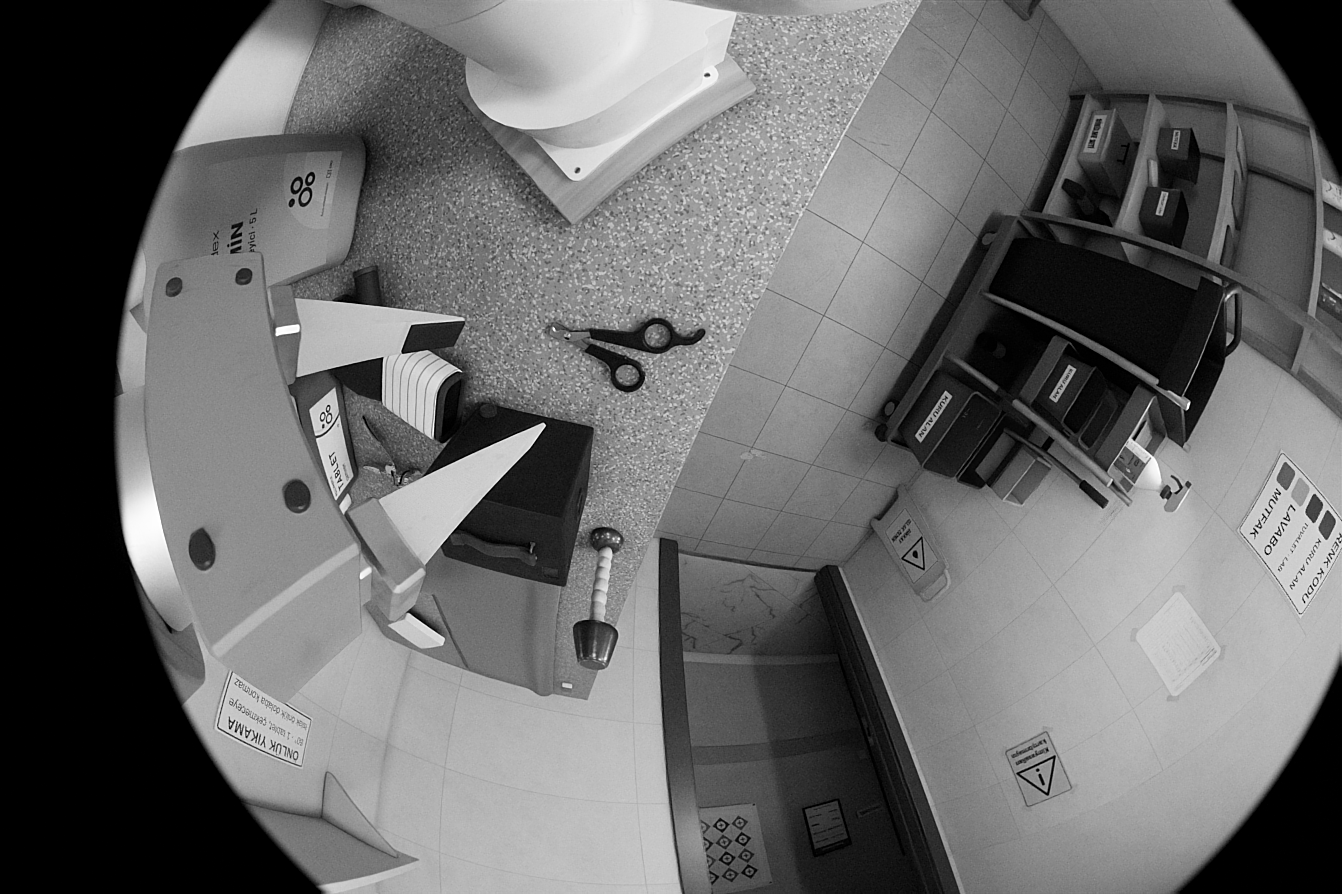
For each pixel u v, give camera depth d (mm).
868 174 994
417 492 71
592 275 257
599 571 355
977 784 753
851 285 1199
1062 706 675
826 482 1672
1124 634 605
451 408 270
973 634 1163
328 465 222
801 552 1931
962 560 1366
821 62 190
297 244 101
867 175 996
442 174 179
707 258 268
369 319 80
